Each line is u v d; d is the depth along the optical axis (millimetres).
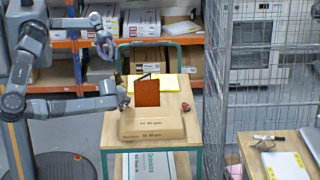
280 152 1790
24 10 2029
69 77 4084
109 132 2116
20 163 2379
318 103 2040
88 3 4232
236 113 3732
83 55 4487
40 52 1907
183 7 4280
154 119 2107
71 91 3955
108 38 2559
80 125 3616
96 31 2593
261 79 2747
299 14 4350
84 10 3904
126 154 2791
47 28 2039
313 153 1775
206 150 2766
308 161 1771
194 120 2196
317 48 2650
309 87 4122
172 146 2029
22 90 1781
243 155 1842
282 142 1892
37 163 2745
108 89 1923
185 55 3960
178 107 2206
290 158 1753
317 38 4476
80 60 4022
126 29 3744
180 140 2043
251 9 3695
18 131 2288
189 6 4279
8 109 1711
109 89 1924
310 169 1725
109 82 1935
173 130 2034
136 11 4081
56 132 3530
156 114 2150
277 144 1880
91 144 3371
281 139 1897
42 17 2044
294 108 3786
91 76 3941
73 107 1836
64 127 3594
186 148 2035
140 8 4271
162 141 2039
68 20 2693
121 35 3835
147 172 2627
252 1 3663
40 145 3374
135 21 3830
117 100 1937
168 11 4294
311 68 4488
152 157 2758
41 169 2691
